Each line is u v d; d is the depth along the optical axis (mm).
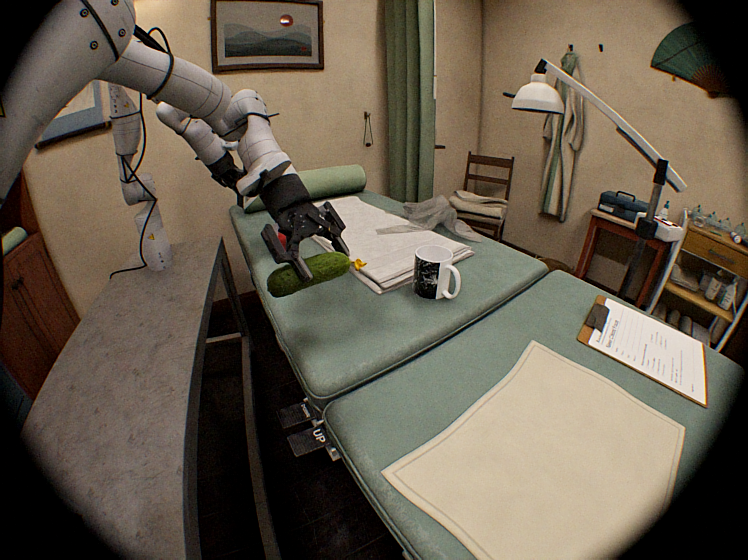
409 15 1248
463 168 2314
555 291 595
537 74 843
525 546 166
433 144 1541
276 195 412
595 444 255
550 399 339
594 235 1555
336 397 407
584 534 155
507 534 184
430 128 1488
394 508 235
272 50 1221
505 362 419
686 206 1013
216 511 624
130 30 167
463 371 412
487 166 2295
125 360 452
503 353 438
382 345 474
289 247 425
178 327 568
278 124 1412
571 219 1749
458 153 2217
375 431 325
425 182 1614
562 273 668
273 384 1175
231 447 866
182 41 975
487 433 307
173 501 234
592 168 1516
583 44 1259
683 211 1008
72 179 909
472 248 821
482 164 2139
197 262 868
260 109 433
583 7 1132
